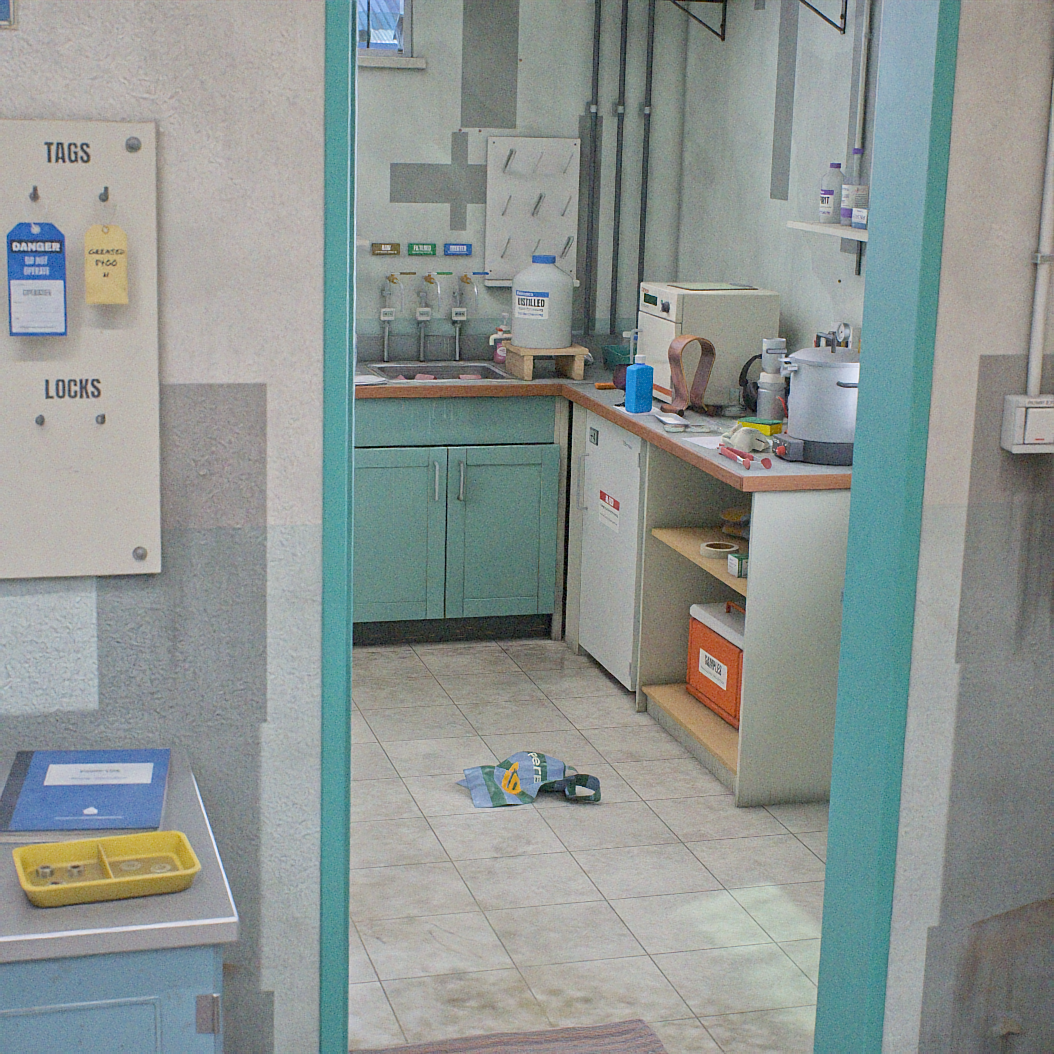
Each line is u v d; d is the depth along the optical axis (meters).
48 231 2.519
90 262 2.542
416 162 6.695
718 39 6.568
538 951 4.199
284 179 2.630
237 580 2.736
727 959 4.186
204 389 2.664
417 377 6.619
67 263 2.560
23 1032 2.167
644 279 7.014
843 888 3.249
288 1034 2.913
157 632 2.721
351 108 2.832
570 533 6.477
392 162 6.672
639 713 5.853
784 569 4.976
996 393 2.999
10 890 2.248
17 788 2.524
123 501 2.649
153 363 2.619
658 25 6.820
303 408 2.707
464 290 6.841
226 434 2.686
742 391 5.948
